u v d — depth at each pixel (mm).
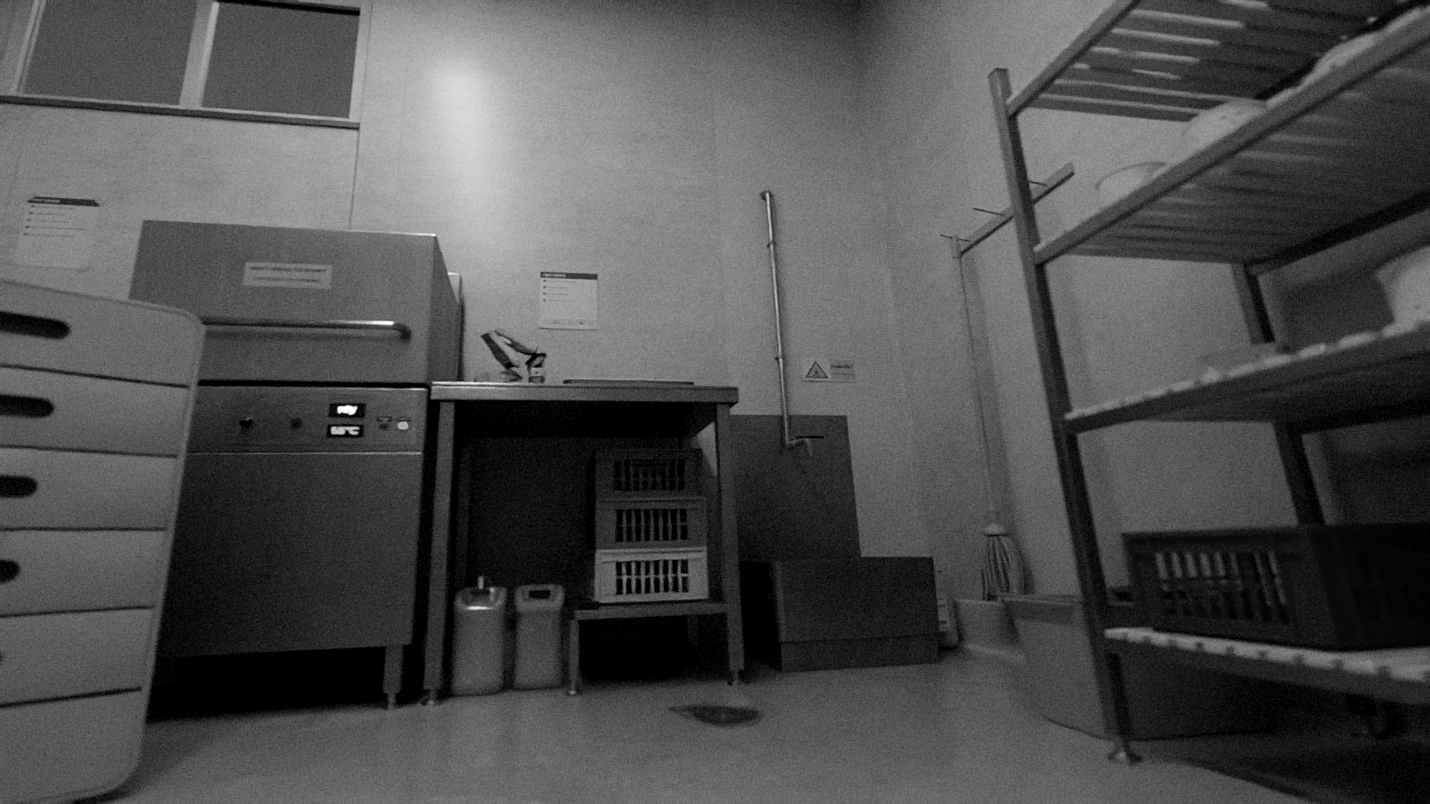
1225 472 1577
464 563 2364
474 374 2661
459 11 3079
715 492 2704
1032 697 1629
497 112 2978
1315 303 1400
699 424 2420
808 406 2869
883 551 2760
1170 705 1272
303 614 1709
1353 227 1267
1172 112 1492
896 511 2814
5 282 1133
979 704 1574
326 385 2429
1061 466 1275
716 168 3099
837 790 1042
